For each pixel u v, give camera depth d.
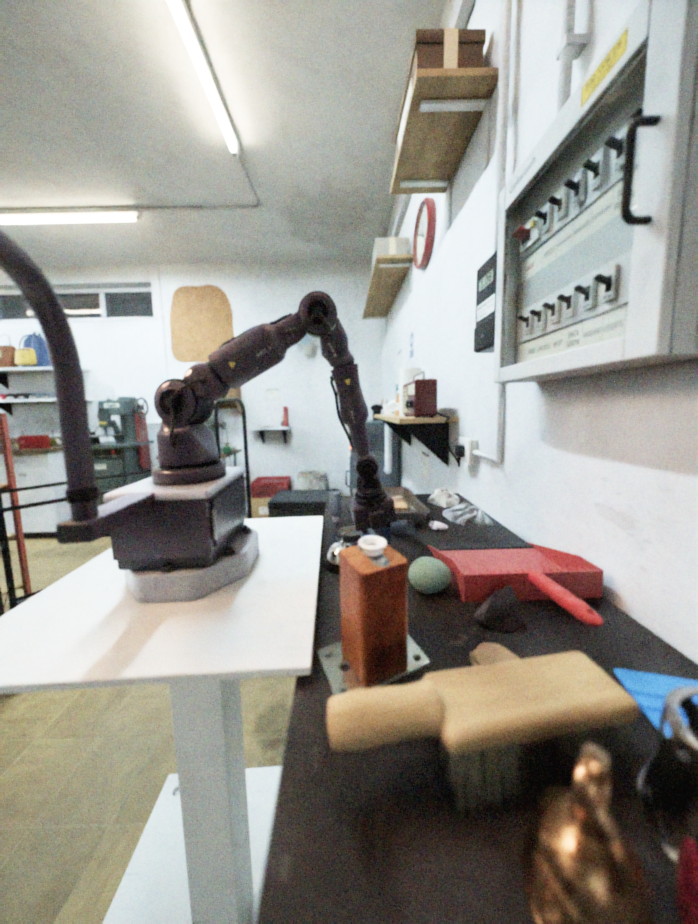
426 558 0.521
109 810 0.896
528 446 0.718
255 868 0.766
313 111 1.601
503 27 0.718
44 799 0.926
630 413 0.462
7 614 0.454
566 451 0.596
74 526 0.339
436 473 1.433
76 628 0.421
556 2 0.596
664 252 0.320
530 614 0.461
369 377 3.339
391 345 2.619
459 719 0.244
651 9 0.327
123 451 2.908
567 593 0.416
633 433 0.458
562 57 0.534
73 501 0.340
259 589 0.502
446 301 1.247
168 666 0.353
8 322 3.233
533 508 0.704
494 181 0.846
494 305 0.746
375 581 0.337
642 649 0.390
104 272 3.197
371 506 0.617
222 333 3.270
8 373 3.302
